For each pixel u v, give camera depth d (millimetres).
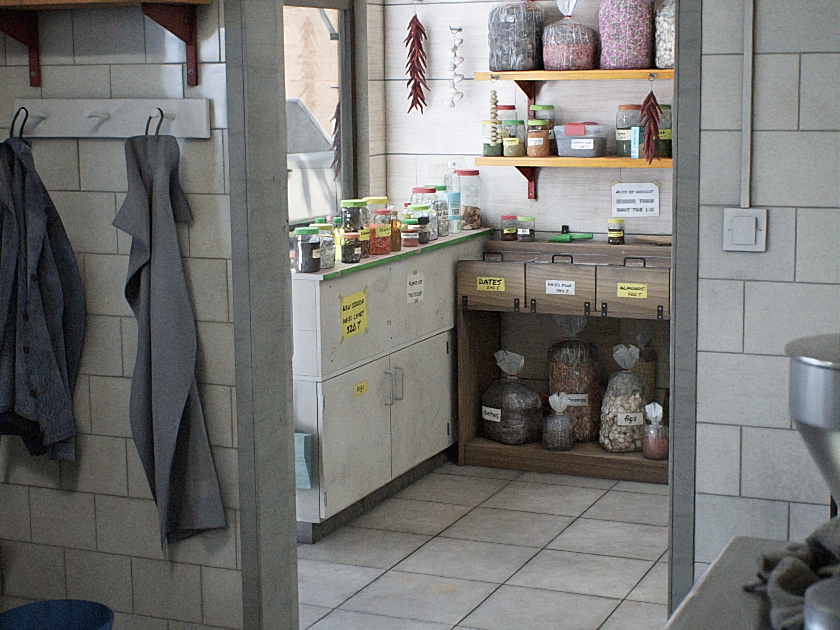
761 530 3165
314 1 6280
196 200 3584
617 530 5491
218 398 3639
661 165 6106
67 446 3714
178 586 3764
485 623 4583
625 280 6018
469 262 6267
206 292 3609
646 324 6488
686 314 3158
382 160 6818
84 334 3765
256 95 3524
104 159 3668
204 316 3621
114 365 3743
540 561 5155
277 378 3684
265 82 3560
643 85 6344
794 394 1306
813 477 3107
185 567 3747
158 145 3476
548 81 6502
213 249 3585
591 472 6203
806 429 1293
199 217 3587
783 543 1304
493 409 6418
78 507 3849
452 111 6694
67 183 3720
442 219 6328
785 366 3096
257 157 3543
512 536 5436
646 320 6485
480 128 6654
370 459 5658
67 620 3828
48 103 3684
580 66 6222
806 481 3114
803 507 3124
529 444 6394
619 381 6217
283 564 3759
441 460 6430
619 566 5093
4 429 3764
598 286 6065
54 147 3720
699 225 3124
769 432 3129
